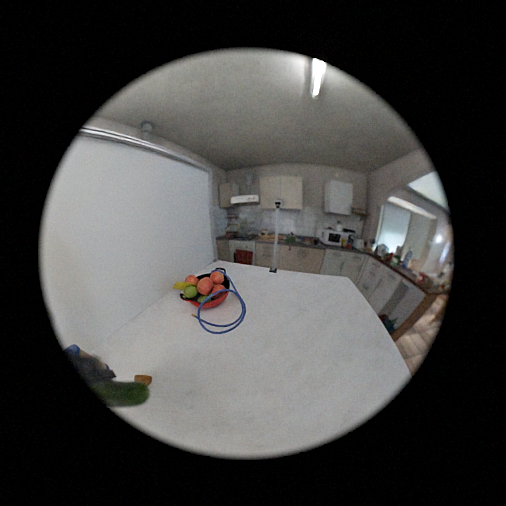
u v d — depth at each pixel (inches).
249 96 10.94
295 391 4.63
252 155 53.35
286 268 69.66
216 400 4.11
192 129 23.55
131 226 11.63
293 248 62.98
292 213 74.68
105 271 7.60
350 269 51.00
